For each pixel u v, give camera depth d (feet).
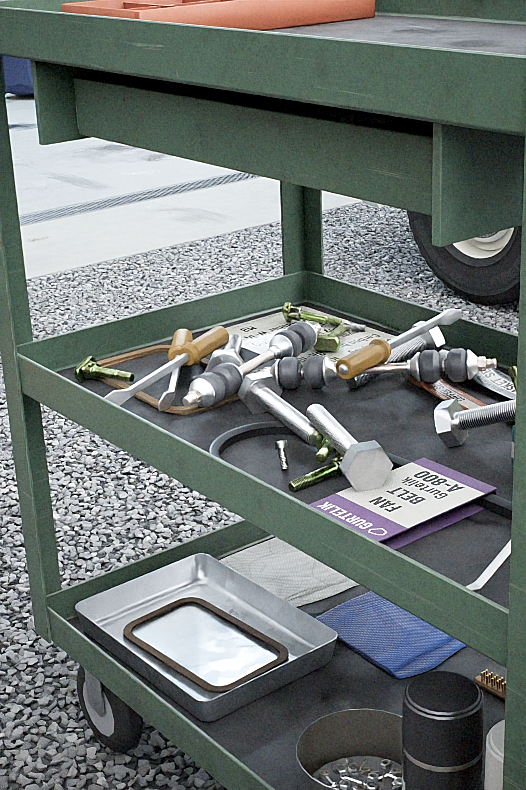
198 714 4.290
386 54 2.596
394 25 4.142
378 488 3.513
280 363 4.323
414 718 3.270
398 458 3.713
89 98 3.838
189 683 4.523
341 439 3.610
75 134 4.000
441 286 10.601
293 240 5.172
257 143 3.234
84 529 6.794
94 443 7.880
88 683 4.923
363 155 2.927
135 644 4.753
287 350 4.472
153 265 11.537
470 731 3.258
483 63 2.397
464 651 4.646
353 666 4.586
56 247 12.231
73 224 13.060
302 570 5.210
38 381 4.335
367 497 3.465
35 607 4.851
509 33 3.798
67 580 6.278
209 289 10.781
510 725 2.811
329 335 4.720
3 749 5.081
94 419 4.073
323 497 3.581
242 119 3.258
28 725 5.196
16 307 4.473
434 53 2.490
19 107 20.513
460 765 3.281
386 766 3.995
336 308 5.143
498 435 3.930
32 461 4.687
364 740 4.066
